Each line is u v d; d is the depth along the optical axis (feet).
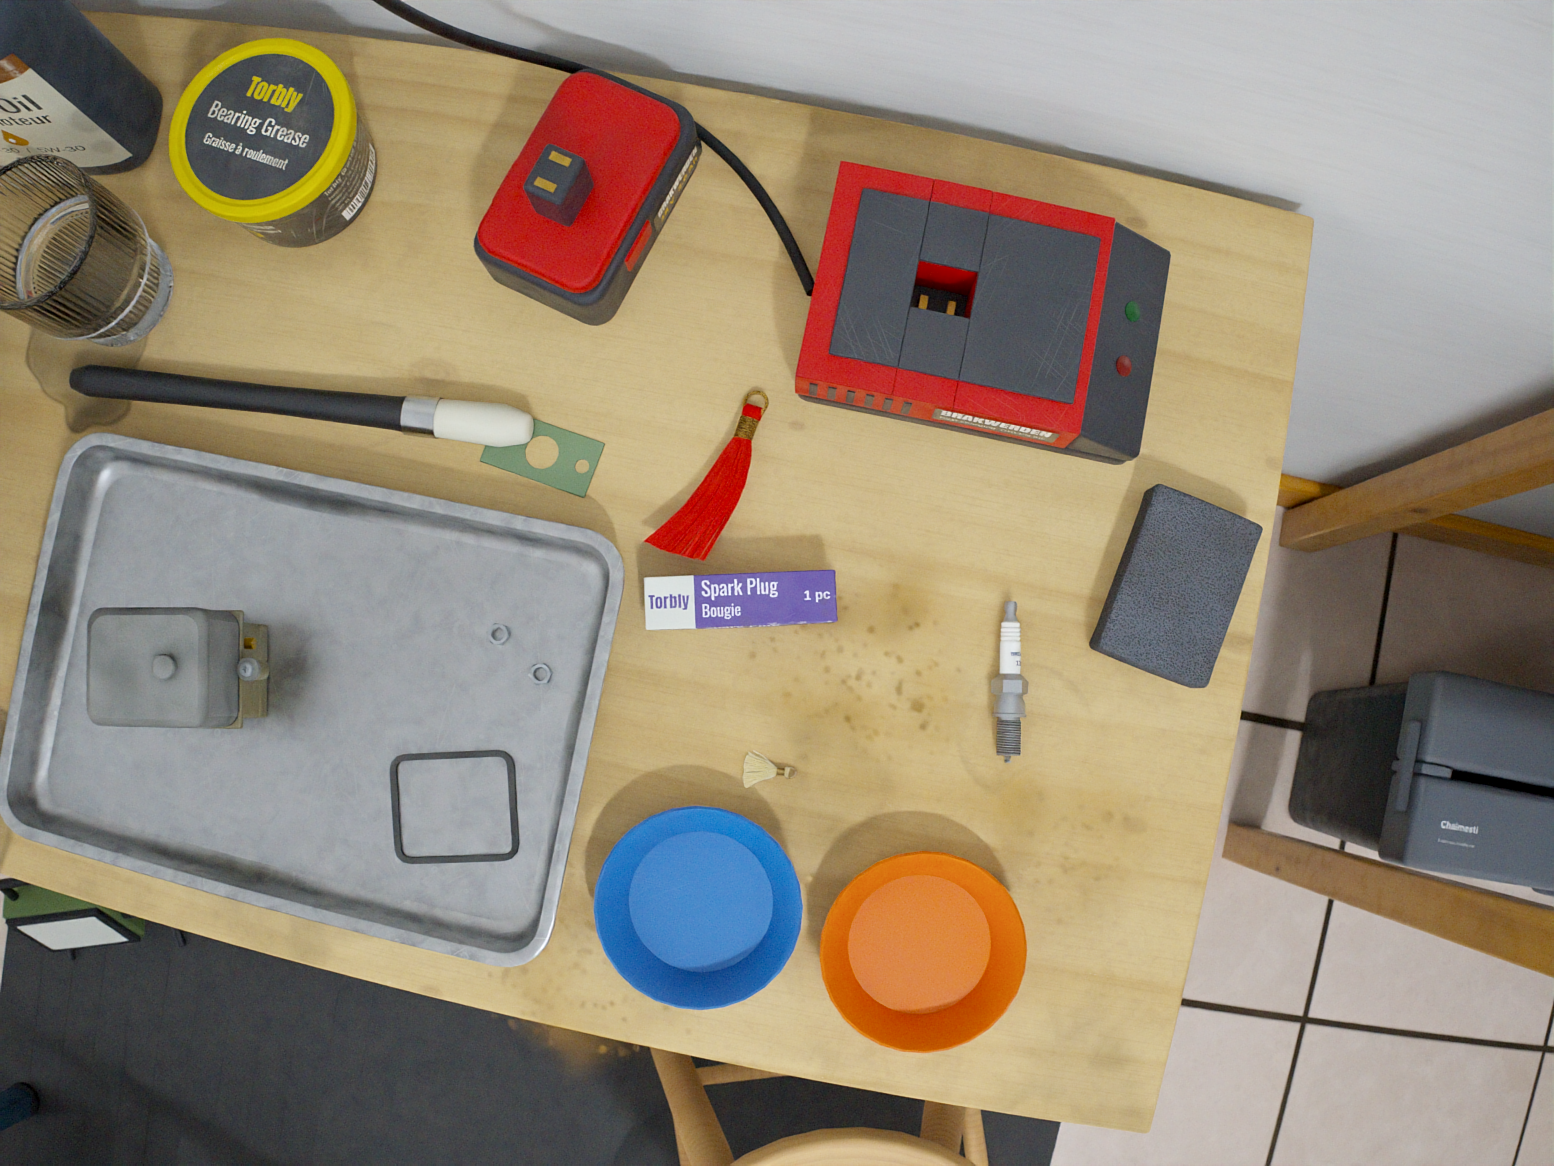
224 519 2.231
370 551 2.226
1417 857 3.540
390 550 2.226
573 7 2.168
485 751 2.191
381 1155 4.521
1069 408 2.059
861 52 2.148
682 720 2.213
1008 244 2.070
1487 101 1.800
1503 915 2.658
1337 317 2.865
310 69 2.065
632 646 2.223
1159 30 1.866
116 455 2.212
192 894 2.188
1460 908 2.857
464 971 2.179
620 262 2.122
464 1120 4.534
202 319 2.270
